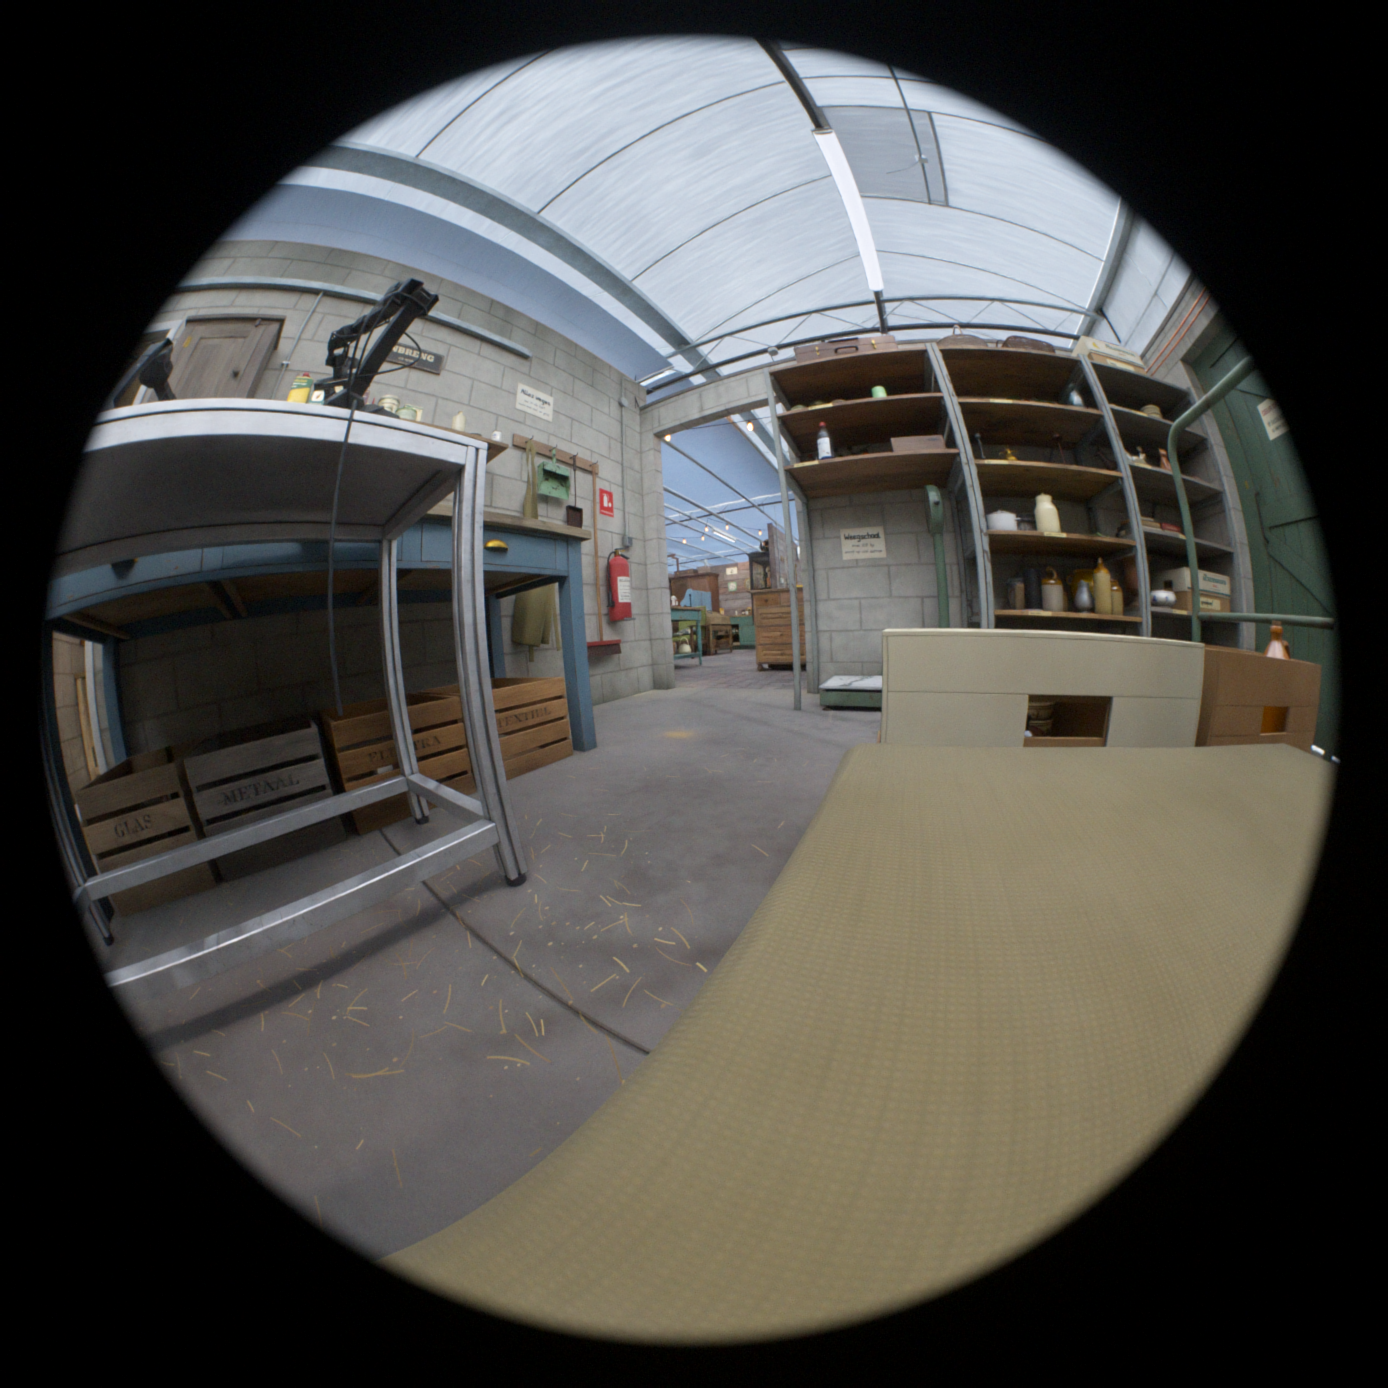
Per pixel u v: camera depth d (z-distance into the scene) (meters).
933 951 0.061
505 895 0.554
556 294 1.501
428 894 0.521
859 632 2.194
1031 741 0.262
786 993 0.061
